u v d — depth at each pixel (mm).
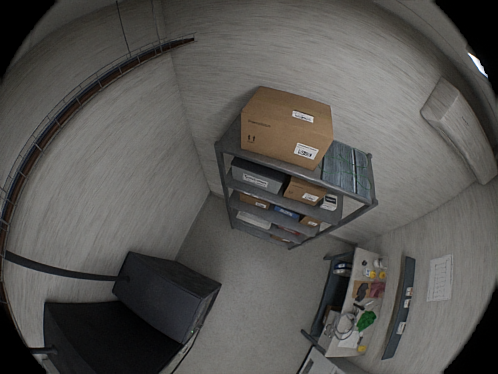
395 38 250
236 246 2300
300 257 2225
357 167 812
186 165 1657
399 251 1218
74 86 323
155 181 1246
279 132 655
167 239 1737
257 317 1790
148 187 1180
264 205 1479
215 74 865
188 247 2259
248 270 2131
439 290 433
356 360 811
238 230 2422
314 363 1134
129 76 601
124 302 849
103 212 775
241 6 428
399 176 880
